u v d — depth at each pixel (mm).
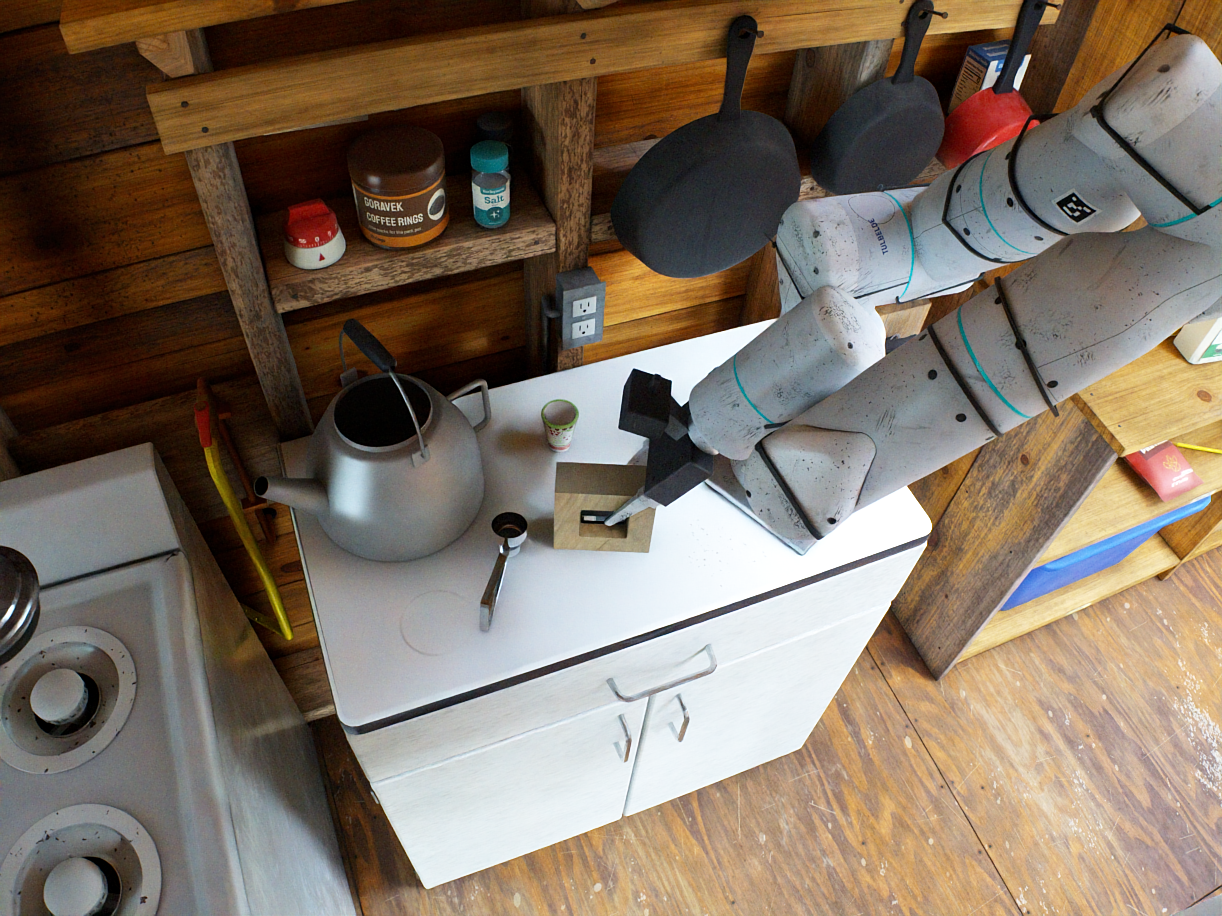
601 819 1684
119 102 946
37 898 862
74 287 1096
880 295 930
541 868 1747
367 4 976
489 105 1136
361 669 1034
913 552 1230
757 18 982
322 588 1096
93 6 532
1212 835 1827
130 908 866
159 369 1247
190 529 1195
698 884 1743
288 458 1214
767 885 1747
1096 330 606
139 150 998
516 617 1088
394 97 897
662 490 1010
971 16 1086
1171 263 586
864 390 736
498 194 1081
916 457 720
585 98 1008
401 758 1112
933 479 1858
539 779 1368
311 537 1139
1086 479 1446
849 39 1049
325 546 1132
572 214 1131
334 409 1058
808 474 759
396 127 1071
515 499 1193
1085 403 1391
